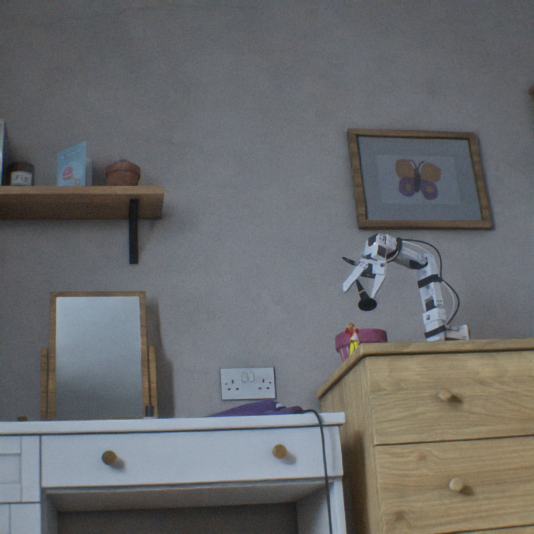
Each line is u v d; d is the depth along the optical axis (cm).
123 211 246.3
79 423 182.1
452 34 294.8
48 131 257.7
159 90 268.5
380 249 213.0
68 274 243.0
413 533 184.0
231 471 184.8
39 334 235.7
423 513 185.9
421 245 263.7
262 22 283.8
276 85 275.8
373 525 190.4
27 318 236.7
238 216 257.5
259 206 259.8
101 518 221.1
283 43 282.1
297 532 227.8
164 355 239.2
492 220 270.9
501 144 281.7
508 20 301.4
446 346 199.3
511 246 268.7
